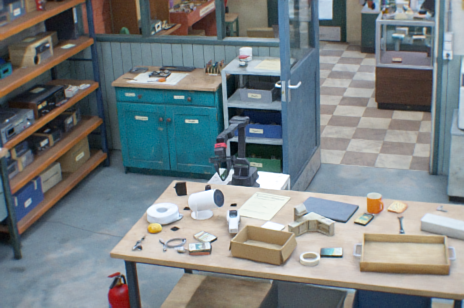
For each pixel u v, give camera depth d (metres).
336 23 10.481
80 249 5.651
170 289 5.107
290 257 3.853
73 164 6.567
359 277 3.649
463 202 6.032
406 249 3.844
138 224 4.253
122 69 7.047
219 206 4.217
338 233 4.052
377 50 7.805
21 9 5.777
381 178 6.517
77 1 6.245
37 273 5.360
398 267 3.649
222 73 6.257
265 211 4.311
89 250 5.632
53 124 6.520
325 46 10.398
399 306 4.277
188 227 4.195
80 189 6.608
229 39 6.646
